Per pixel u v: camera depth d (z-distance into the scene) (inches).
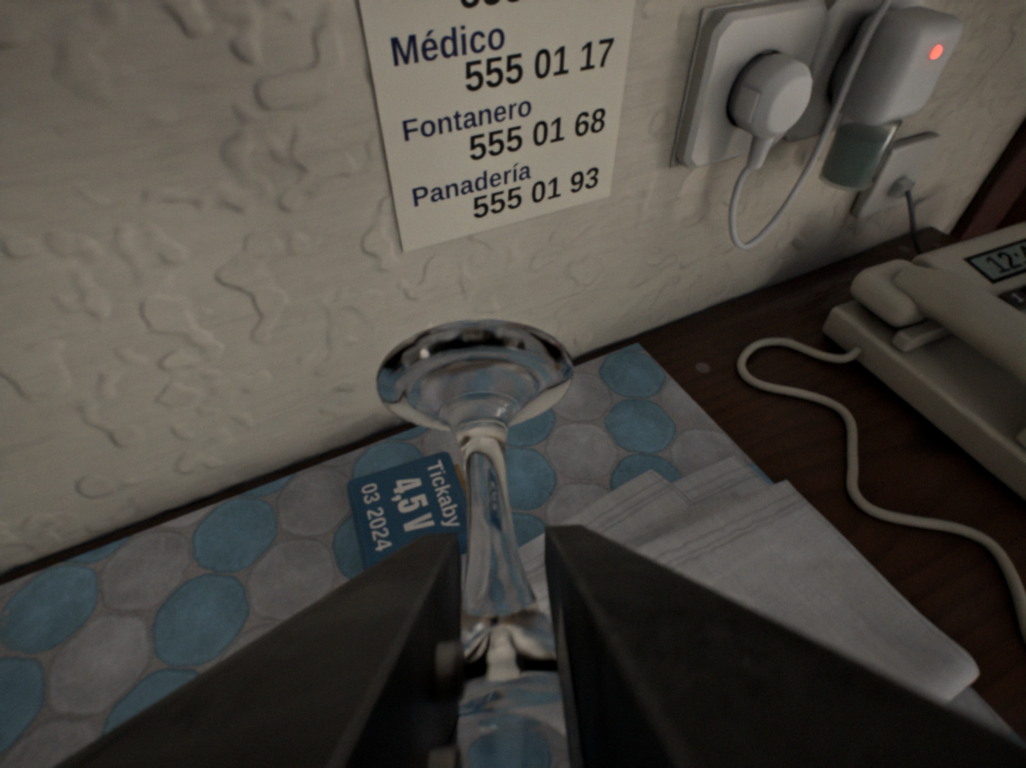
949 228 23.25
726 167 14.50
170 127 8.31
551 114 11.05
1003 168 21.11
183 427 11.93
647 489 13.40
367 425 14.58
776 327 17.76
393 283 12.02
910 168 17.84
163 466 12.36
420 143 10.19
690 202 14.74
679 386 15.93
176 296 10.01
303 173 9.63
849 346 16.50
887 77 12.17
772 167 15.36
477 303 13.55
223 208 9.40
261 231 9.95
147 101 7.97
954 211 22.42
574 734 2.58
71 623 11.36
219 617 11.46
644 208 14.08
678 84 12.07
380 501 12.34
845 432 14.89
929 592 11.95
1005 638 11.32
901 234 21.58
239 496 13.39
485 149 10.88
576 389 15.83
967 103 17.77
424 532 11.84
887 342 15.57
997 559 12.34
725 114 12.59
